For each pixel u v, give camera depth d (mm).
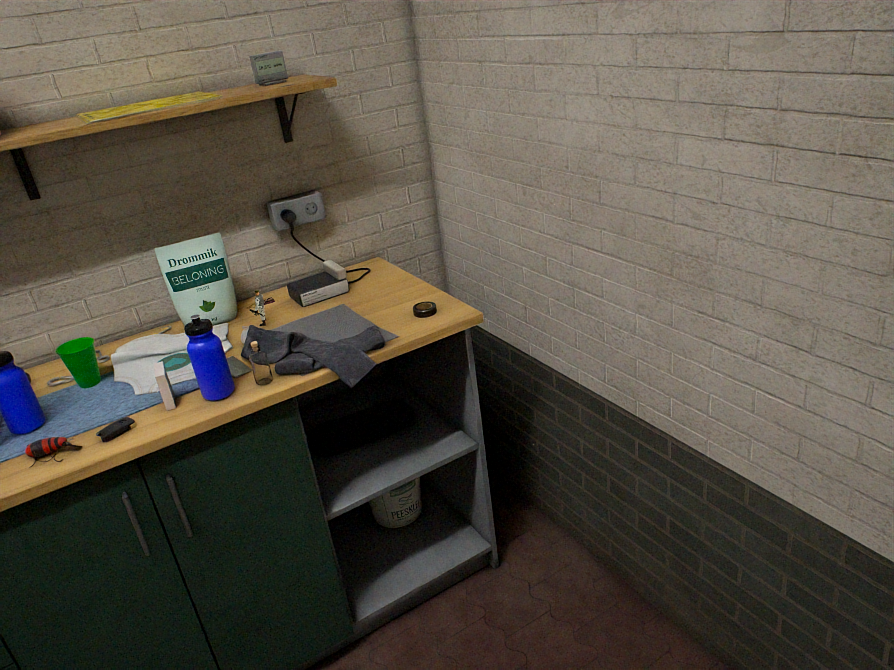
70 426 1533
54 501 1409
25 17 1608
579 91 1586
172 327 1963
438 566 2129
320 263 2190
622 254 1644
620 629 1968
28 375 1748
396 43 2089
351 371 1636
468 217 2190
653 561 1953
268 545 1715
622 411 1845
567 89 1617
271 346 1748
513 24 1703
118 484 1467
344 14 1982
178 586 1620
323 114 2042
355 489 1890
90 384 1682
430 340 1747
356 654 2000
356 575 2137
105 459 1415
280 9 1889
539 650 1939
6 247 1734
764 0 1150
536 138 1773
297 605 1823
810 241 1223
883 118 1055
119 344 1903
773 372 1385
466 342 1862
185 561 1609
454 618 2070
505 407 2401
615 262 1674
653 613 2002
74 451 1448
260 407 1560
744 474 1544
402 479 1905
